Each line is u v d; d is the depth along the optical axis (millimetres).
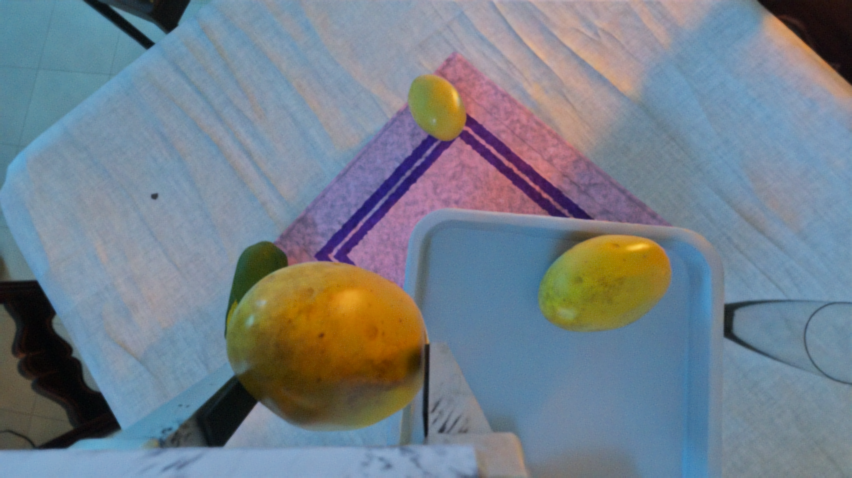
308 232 381
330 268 92
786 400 326
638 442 214
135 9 795
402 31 403
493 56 390
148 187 409
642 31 370
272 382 72
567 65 381
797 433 322
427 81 332
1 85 1352
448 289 235
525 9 392
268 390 75
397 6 406
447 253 238
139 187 410
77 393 606
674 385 216
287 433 361
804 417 323
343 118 397
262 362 70
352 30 407
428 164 378
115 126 406
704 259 211
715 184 353
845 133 329
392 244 372
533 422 221
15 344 583
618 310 174
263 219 391
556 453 217
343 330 78
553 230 222
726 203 350
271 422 363
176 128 408
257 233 390
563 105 376
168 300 385
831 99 331
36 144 404
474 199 370
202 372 370
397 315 96
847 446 317
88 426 572
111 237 398
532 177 367
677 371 217
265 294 78
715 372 203
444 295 235
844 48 398
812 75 334
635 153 364
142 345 372
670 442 213
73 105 1313
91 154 407
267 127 404
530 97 380
